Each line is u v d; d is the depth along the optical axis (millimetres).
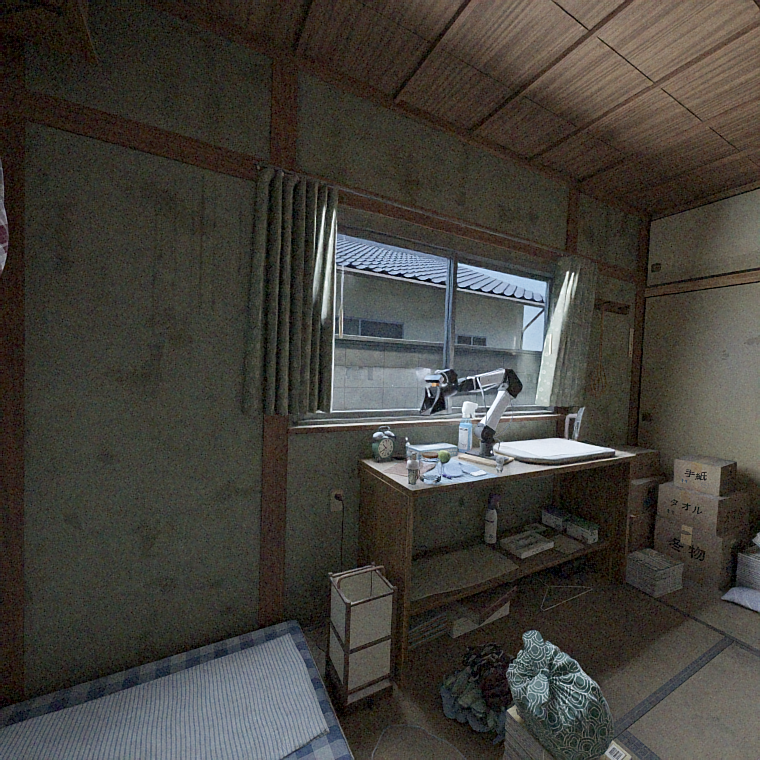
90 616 1205
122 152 1187
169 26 1232
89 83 1139
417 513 1831
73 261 1141
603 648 1516
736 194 2286
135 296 1222
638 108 1642
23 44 1055
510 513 2160
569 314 2189
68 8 872
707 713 1238
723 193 2336
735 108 1605
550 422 2297
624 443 2724
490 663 1238
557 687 921
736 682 1369
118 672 1209
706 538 1997
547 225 2196
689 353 2490
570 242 2289
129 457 1236
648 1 1174
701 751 1110
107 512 1214
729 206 2316
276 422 1458
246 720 1053
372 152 1617
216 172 1322
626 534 1948
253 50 1361
